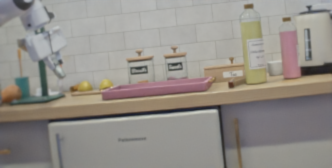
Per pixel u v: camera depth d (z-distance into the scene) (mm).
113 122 1699
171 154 1682
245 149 1701
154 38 2289
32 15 1727
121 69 2300
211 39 2267
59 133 1715
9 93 1952
